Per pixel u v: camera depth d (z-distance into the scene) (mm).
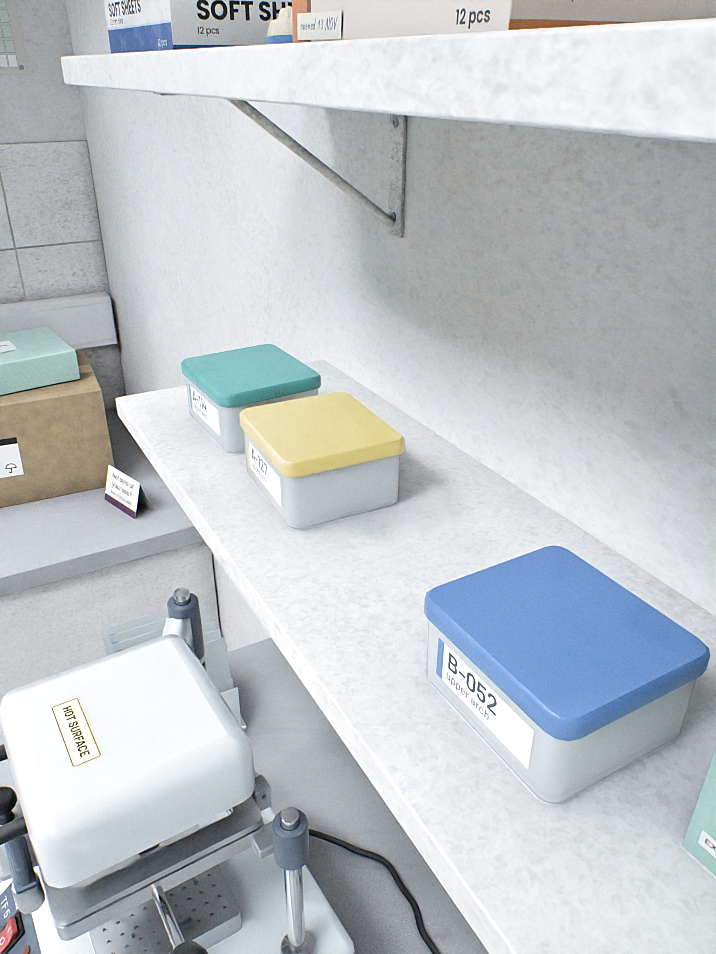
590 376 473
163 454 610
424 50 195
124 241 1487
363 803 861
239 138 871
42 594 1297
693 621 425
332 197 710
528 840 305
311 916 645
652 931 273
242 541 498
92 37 1343
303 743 937
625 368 446
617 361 451
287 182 787
